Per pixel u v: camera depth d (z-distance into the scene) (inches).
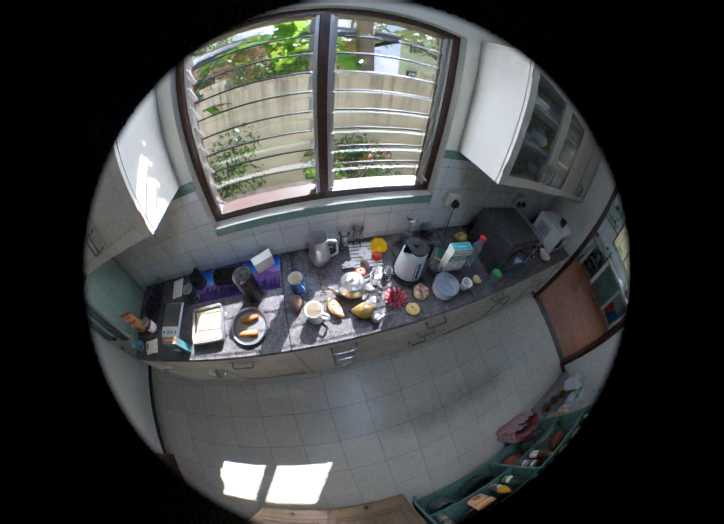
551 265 50.90
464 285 41.32
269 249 44.18
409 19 11.13
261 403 53.46
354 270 44.75
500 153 24.51
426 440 48.49
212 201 31.85
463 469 38.77
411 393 58.98
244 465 37.24
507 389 56.61
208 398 50.12
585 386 34.99
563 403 41.39
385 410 55.57
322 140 30.12
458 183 42.17
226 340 33.57
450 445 46.29
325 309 39.25
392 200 42.40
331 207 39.92
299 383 59.35
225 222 35.91
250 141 28.73
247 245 41.11
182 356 29.59
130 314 24.57
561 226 48.64
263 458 40.99
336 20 11.53
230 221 36.07
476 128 27.11
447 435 48.89
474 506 15.13
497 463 31.06
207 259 39.90
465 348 68.13
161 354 28.31
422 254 37.00
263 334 34.62
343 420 53.12
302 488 35.54
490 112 22.07
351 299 40.79
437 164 38.42
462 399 56.61
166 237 30.31
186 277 40.68
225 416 47.73
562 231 47.14
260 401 53.82
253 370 43.88
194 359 29.93
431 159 38.06
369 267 45.41
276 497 30.69
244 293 35.08
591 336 63.55
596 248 88.19
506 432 40.29
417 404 56.62
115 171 7.50
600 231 78.89
